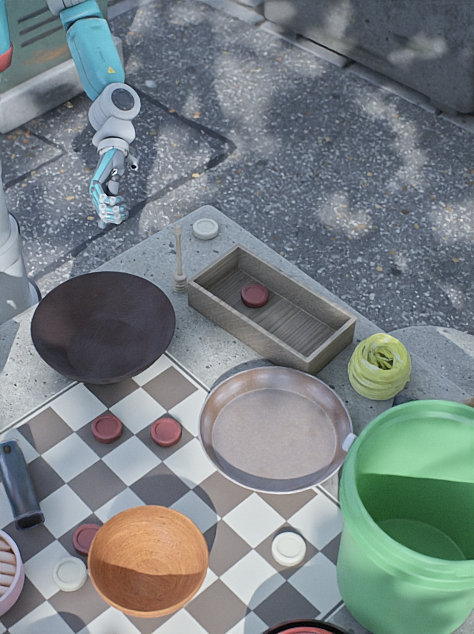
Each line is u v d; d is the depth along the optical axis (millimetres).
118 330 1130
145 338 1120
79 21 1215
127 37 3031
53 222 2372
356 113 2751
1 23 1074
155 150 2594
